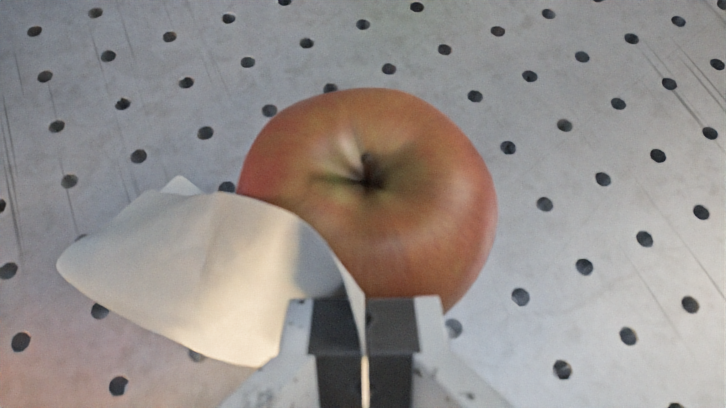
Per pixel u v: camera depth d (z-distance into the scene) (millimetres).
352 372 93
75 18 218
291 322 98
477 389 82
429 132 124
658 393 160
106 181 187
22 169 188
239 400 82
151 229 163
